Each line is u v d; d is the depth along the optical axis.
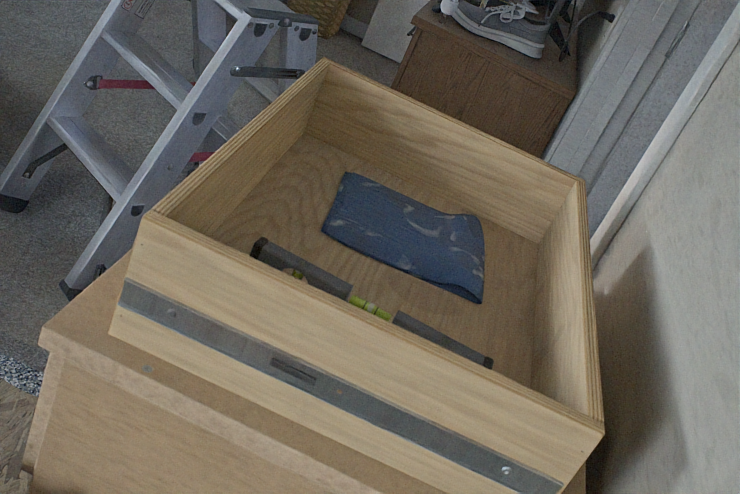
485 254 0.957
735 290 0.665
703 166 0.892
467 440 0.591
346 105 1.013
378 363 0.582
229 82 1.831
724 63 0.994
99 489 0.660
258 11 1.779
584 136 2.065
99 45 2.015
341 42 4.522
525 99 2.154
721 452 0.565
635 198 1.088
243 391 0.617
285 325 0.584
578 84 2.282
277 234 0.812
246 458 0.610
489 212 1.037
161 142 1.826
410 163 1.029
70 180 2.382
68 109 2.068
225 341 0.599
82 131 2.044
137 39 2.029
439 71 2.174
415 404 0.591
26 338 1.808
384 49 4.573
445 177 1.028
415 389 0.585
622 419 0.773
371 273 0.821
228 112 3.192
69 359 0.608
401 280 0.832
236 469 0.617
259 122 0.770
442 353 0.572
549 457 0.588
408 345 0.570
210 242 0.573
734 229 0.726
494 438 0.590
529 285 0.935
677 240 0.860
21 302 1.894
